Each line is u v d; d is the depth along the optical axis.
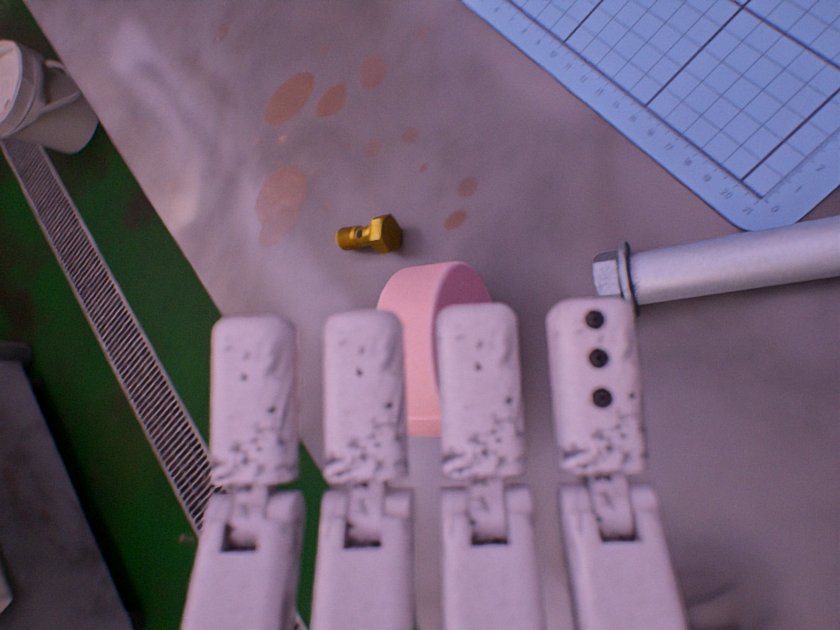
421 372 0.218
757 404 0.226
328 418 0.105
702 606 0.227
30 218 1.960
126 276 1.703
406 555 0.097
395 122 0.318
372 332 0.106
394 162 0.316
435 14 0.315
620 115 0.260
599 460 0.099
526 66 0.287
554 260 0.269
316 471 1.325
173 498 1.514
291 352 0.110
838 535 0.210
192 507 1.498
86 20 0.463
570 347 0.103
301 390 0.326
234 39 0.384
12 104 1.634
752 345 0.230
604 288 0.231
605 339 0.102
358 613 0.091
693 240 0.244
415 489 0.287
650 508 0.099
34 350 1.862
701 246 0.220
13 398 1.673
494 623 0.089
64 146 1.839
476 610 0.090
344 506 0.103
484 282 0.284
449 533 0.098
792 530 0.217
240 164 0.368
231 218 0.366
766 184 0.231
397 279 0.238
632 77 0.260
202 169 0.383
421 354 0.217
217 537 0.100
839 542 0.210
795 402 0.221
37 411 1.698
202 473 1.480
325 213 0.333
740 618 0.221
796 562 0.215
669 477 0.237
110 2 0.451
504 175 0.286
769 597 0.217
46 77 1.711
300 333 0.331
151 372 1.613
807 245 0.204
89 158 1.851
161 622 1.482
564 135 0.274
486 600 0.091
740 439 0.228
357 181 0.325
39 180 1.972
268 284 0.346
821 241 0.202
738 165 0.236
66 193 1.885
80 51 0.462
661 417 0.241
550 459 0.260
